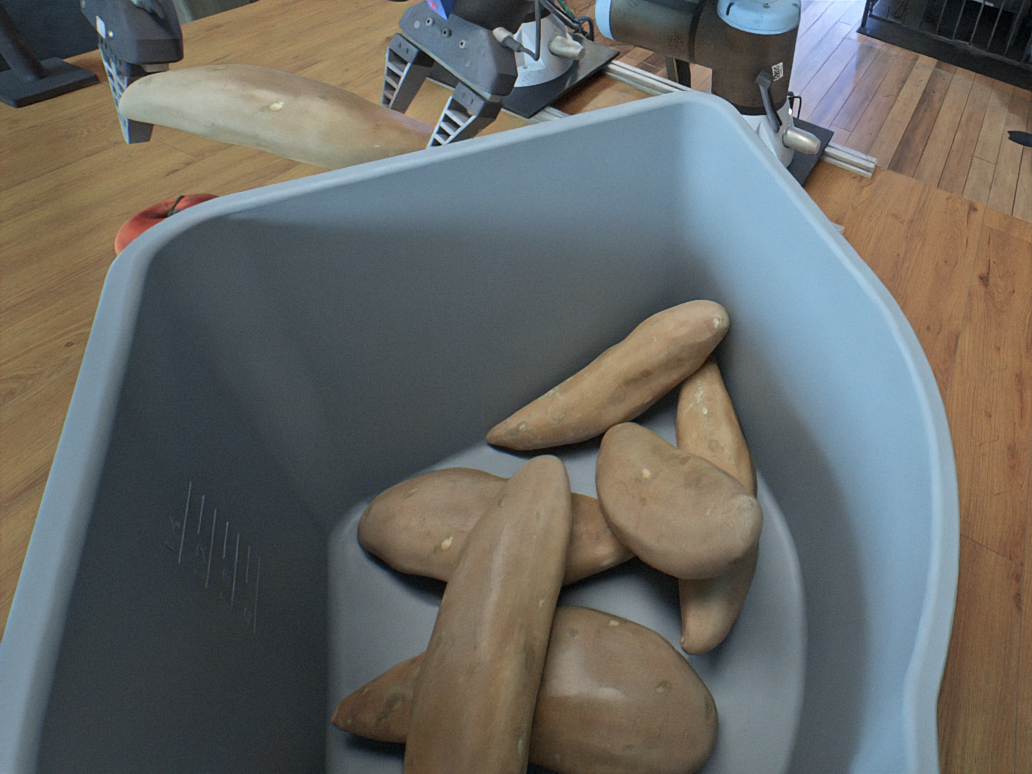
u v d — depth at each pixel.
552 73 0.808
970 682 0.406
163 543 0.241
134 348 0.251
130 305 0.260
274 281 0.330
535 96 0.777
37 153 0.627
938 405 0.278
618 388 0.453
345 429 0.393
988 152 2.176
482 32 0.447
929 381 0.287
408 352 0.395
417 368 0.404
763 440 0.464
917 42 2.760
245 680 0.276
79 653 0.191
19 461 0.429
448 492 0.390
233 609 0.278
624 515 0.364
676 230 0.487
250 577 0.298
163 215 0.536
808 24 2.739
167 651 0.230
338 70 0.797
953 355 0.600
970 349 0.609
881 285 0.328
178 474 0.260
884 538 0.296
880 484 0.314
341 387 0.379
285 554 0.340
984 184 2.027
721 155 0.443
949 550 0.232
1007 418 0.556
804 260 0.373
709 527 0.331
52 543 0.199
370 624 0.382
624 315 0.494
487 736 0.287
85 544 0.203
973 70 2.635
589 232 0.438
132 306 0.260
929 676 0.203
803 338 0.389
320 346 0.360
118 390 0.236
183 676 0.236
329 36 0.852
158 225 0.290
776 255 0.400
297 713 0.316
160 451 0.252
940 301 0.652
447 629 0.309
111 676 0.202
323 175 0.327
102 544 0.210
